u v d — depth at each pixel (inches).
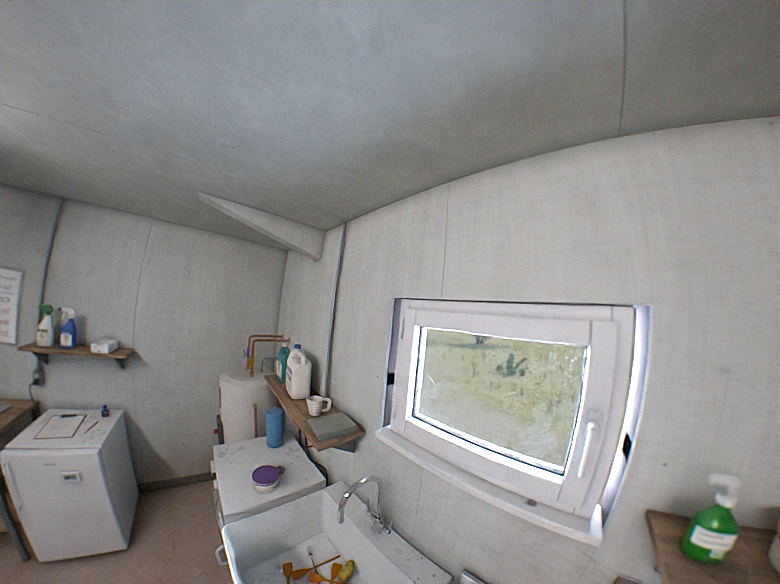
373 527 25.18
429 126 19.10
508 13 7.74
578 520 12.42
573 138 16.68
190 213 41.58
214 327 58.47
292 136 20.72
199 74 10.80
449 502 21.32
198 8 5.87
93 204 29.14
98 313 32.00
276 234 44.95
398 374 30.55
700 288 9.94
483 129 18.48
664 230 12.12
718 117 7.46
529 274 20.28
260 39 9.42
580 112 13.57
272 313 74.17
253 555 20.04
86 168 16.95
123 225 36.55
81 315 28.28
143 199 31.53
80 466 15.08
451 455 22.75
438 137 20.53
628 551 8.35
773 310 5.69
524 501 16.19
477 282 24.17
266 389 53.82
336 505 29.63
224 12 6.77
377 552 21.59
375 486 30.24
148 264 42.97
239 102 14.89
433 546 20.97
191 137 18.10
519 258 21.18
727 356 7.90
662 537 6.06
